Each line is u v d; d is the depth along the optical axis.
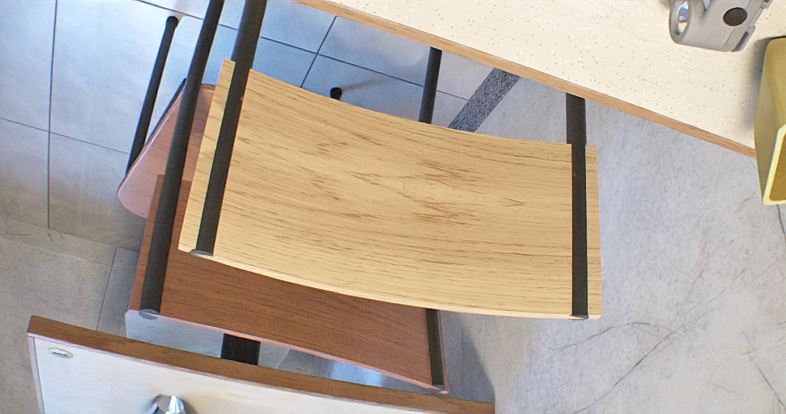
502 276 0.692
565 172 0.759
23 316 1.940
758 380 0.701
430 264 0.678
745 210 0.793
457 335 1.387
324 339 0.776
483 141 0.757
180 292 0.721
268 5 1.418
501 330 1.235
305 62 1.550
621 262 0.982
